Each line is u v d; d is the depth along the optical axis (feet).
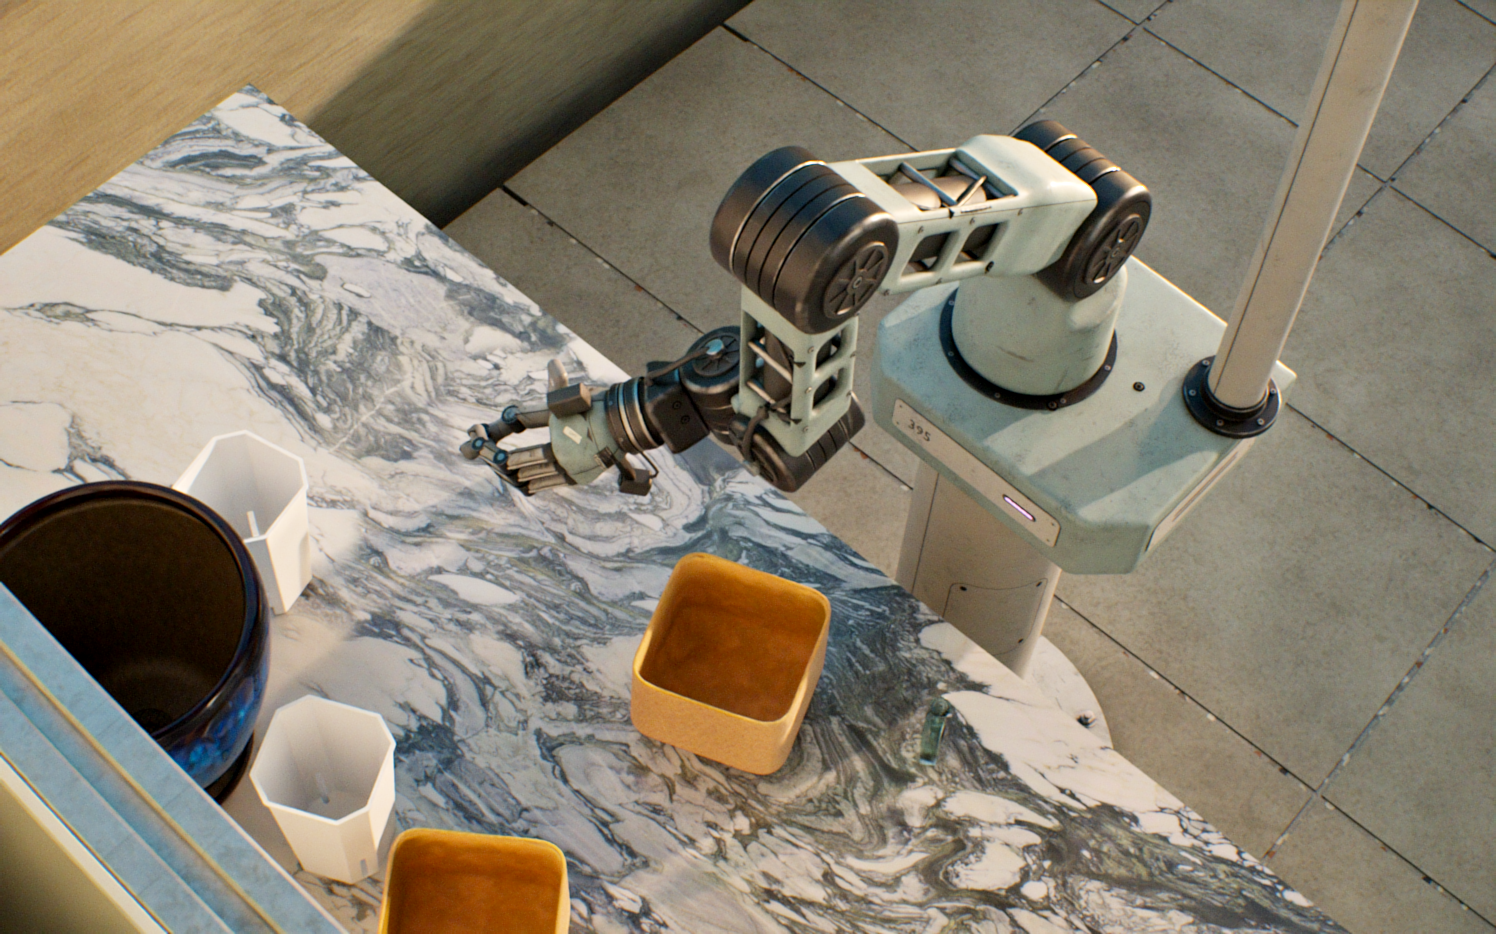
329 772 5.549
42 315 6.526
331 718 5.315
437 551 6.098
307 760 5.454
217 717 4.975
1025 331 5.787
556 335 6.583
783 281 4.482
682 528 6.191
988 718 5.875
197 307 6.575
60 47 7.742
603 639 5.958
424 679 5.850
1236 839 8.453
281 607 5.908
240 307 6.584
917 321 6.123
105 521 5.428
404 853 5.276
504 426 5.626
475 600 6.009
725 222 4.541
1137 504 5.788
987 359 5.913
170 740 4.898
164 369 6.426
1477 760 8.714
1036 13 11.255
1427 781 8.645
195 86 8.523
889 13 11.184
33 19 7.534
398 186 10.172
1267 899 5.585
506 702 5.823
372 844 5.315
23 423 6.278
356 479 6.228
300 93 9.118
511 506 6.203
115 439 6.263
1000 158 5.189
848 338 4.870
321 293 6.633
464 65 9.993
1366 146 10.826
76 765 2.120
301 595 5.984
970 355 5.971
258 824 5.558
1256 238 10.388
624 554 6.128
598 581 6.069
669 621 5.866
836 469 9.426
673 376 5.382
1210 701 8.828
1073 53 11.088
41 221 8.248
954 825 5.676
